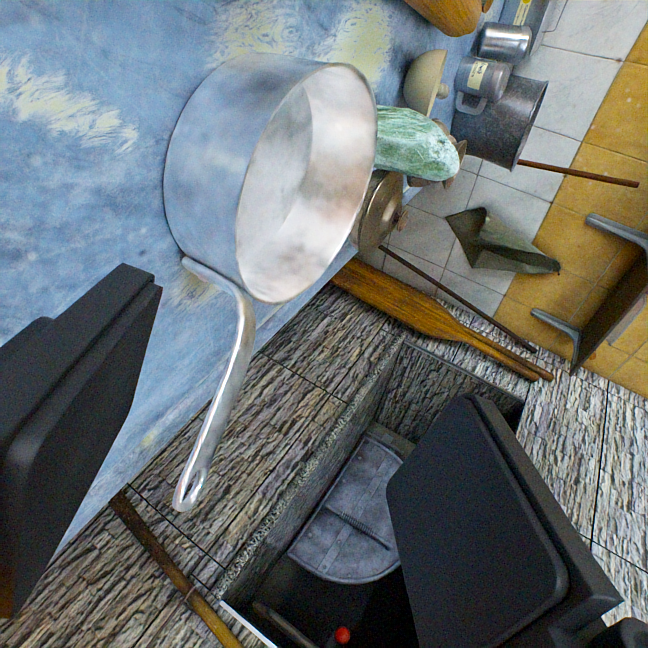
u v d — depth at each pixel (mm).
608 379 1399
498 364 1423
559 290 1322
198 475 264
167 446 1120
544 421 1256
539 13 788
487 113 816
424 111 523
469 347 1475
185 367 398
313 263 399
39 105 176
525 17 807
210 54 249
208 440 258
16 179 182
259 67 244
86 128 202
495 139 836
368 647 1194
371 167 382
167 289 324
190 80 246
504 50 725
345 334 1482
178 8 213
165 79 230
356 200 401
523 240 1260
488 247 1390
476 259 1440
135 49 203
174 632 794
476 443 62
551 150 1078
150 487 1025
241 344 273
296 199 424
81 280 245
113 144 221
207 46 243
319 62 250
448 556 57
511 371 1403
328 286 1664
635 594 898
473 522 55
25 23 157
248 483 1062
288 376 1331
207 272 296
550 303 1371
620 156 982
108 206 239
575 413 1283
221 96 238
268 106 223
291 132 362
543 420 1259
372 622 1247
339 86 317
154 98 230
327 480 1446
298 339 1449
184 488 244
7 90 162
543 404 1305
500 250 1370
